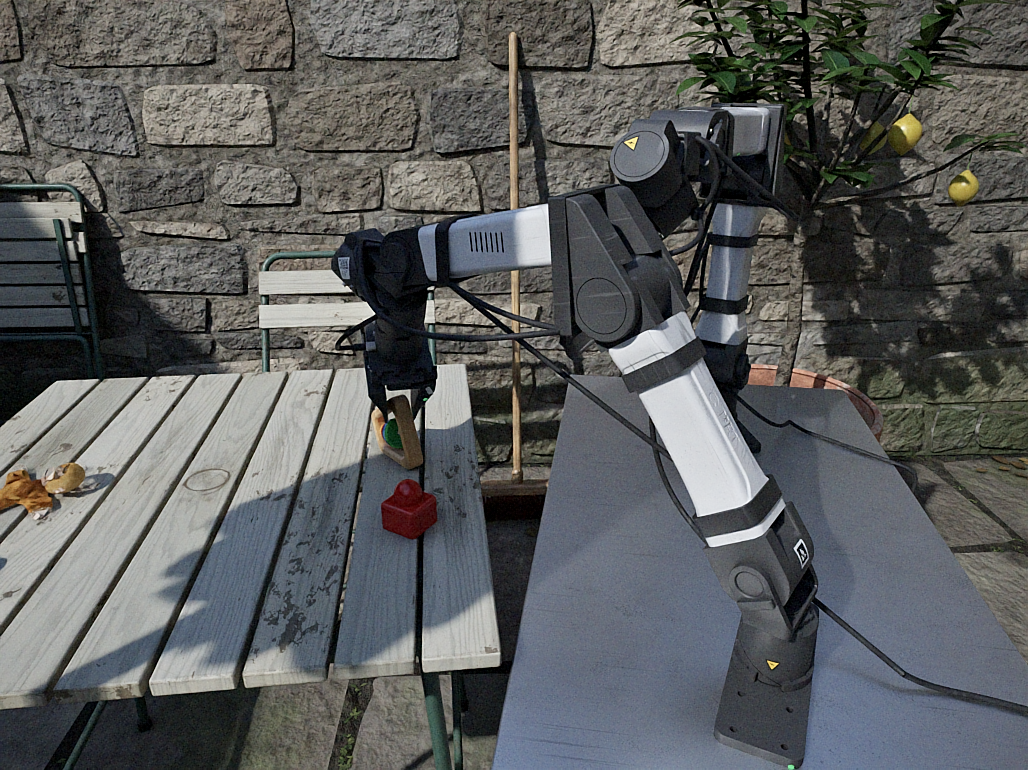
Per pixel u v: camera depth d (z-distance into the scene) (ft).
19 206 6.404
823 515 2.925
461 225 2.266
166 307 6.936
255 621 2.280
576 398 3.974
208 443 3.303
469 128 6.384
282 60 6.127
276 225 6.668
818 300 7.196
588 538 2.782
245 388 3.876
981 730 1.975
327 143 6.405
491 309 2.189
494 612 2.269
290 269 6.839
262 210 6.643
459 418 3.537
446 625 2.215
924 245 7.002
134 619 2.244
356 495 2.920
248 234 6.726
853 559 2.662
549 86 6.290
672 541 2.764
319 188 6.553
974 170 6.715
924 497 7.179
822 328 7.309
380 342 2.762
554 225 1.951
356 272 2.623
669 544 2.747
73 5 5.904
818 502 3.013
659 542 2.758
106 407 3.660
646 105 6.380
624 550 2.713
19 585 2.395
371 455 3.197
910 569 2.609
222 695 4.916
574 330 2.077
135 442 3.314
